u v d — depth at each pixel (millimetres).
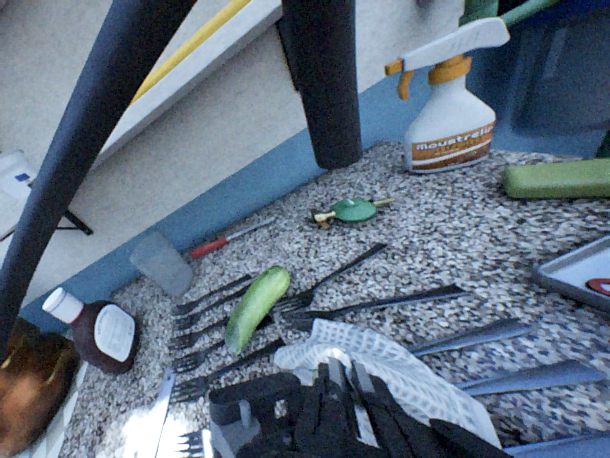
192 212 502
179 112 382
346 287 263
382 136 427
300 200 439
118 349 357
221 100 375
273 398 89
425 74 370
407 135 304
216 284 401
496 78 380
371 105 393
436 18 329
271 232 418
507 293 183
